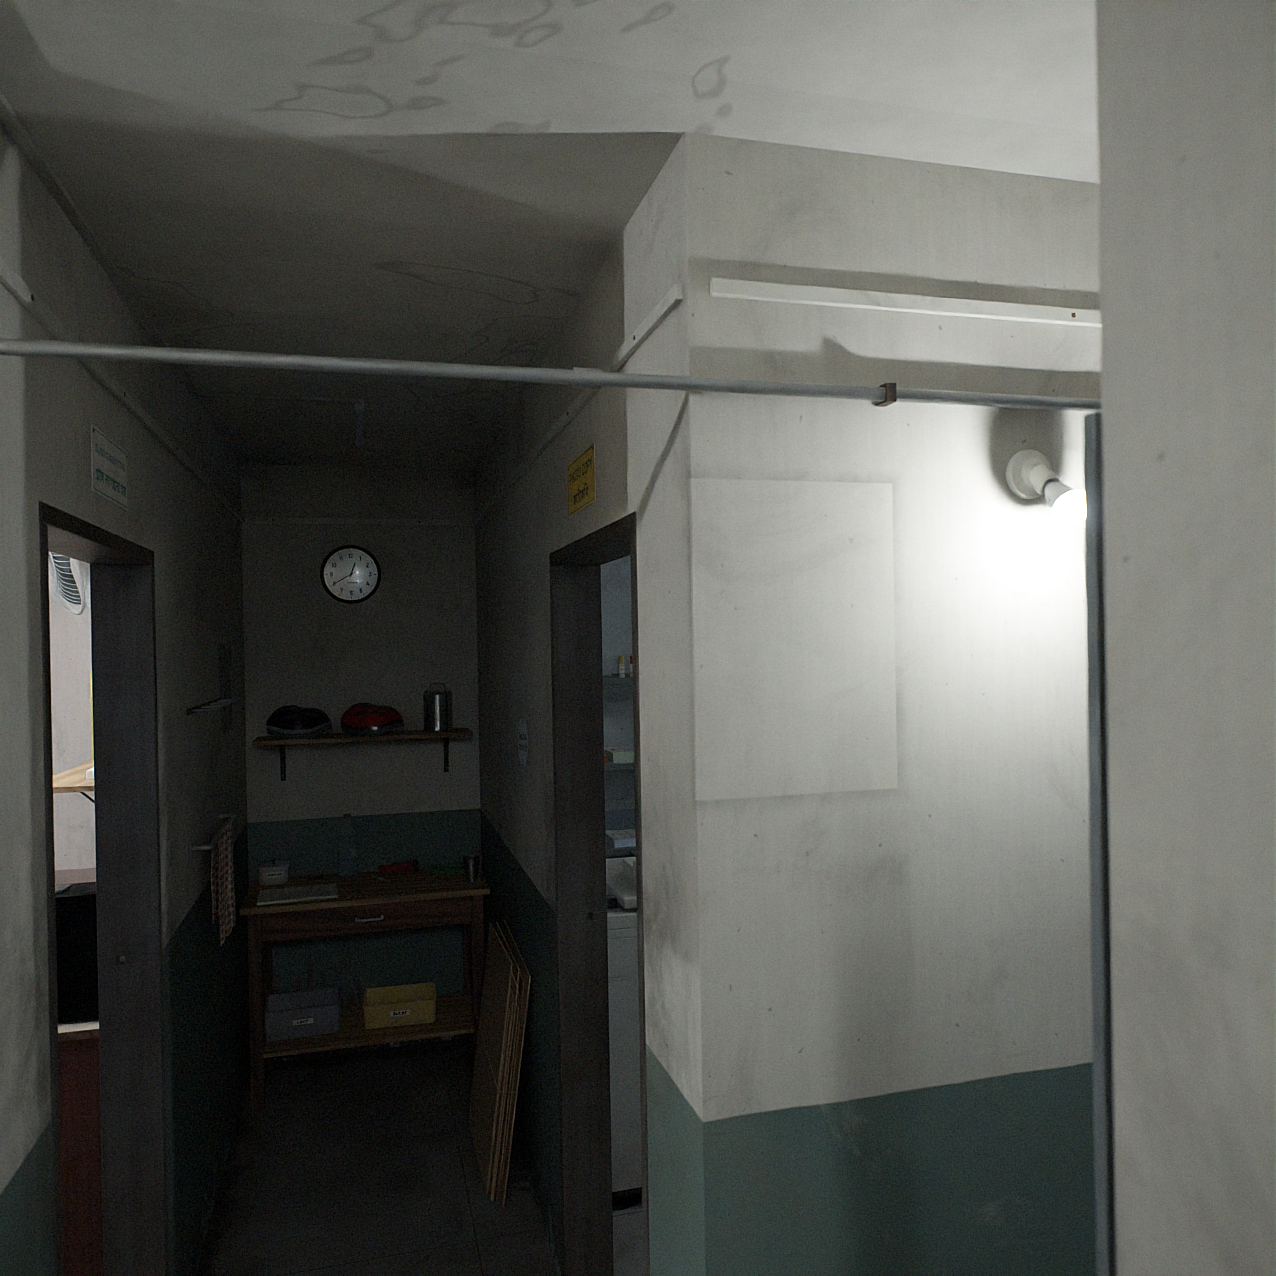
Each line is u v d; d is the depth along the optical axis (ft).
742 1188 5.188
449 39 4.295
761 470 5.221
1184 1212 2.086
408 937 14.739
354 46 4.333
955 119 5.040
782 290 5.207
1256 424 1.883
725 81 4.658
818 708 5.307
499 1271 9.402
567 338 8.090
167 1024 8.353
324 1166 11.356
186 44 4.297
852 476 5.362
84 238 6.196
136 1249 7.984
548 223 6.204
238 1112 12.632
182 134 5.049
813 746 5.299
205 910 10.395
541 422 9.324
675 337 5.329
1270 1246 1.887
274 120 4.931
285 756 14.267
